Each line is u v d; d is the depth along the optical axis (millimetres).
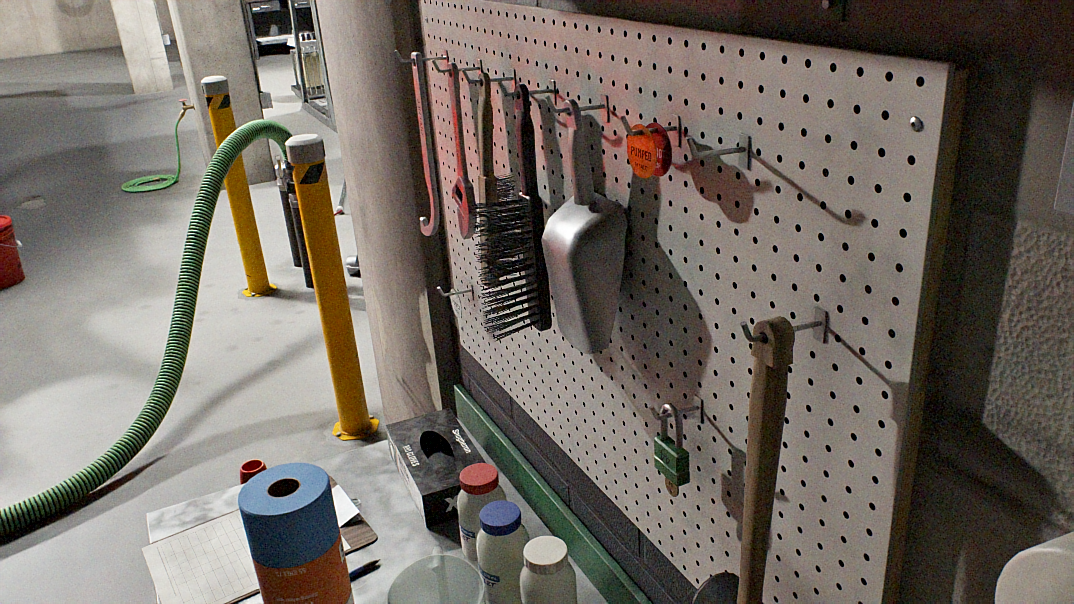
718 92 735
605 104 907
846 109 610
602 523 1241
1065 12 476
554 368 1211
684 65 769
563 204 1059
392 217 1776
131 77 11153
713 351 837
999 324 562
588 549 1265
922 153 560
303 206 3003
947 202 571
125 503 3079
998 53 517
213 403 3694
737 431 833
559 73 986
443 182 1456
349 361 3258
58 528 2973
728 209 761
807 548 776
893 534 676
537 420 1322
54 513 3053
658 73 808
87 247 5705
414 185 1583
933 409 630
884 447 657
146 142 8537
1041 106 501
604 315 941
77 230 6059
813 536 764
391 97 1576
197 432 3487
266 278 4767
